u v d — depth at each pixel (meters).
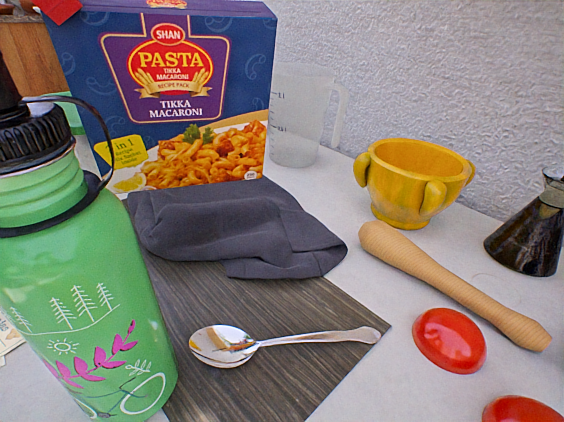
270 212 0.458
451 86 0.499
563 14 0.387
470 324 0.296
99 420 0.222
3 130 0.116
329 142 0.713
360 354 0.294
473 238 0.455
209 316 0.318
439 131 0.535
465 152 0.518
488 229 0.476
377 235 0.388
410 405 0.261
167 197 0.454
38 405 0.245
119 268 0.165
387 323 0.324
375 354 0.297
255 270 0.358
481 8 0.440
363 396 0.265
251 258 0.379
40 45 1.650
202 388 0.260
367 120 0.625
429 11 0.485
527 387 0.281
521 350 0.310
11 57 1.595
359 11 0.561
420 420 0.253
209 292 0.343
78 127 0.427
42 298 0.143
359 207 0.505
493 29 0.438
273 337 0.303
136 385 0.210
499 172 0.493
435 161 0.482
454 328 0.291
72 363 0.175
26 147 0.122
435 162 0.482
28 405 0.245
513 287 0.380
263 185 0.527
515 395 0.256
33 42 1.626
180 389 0.259
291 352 0.292
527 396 0.274
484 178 0.511
